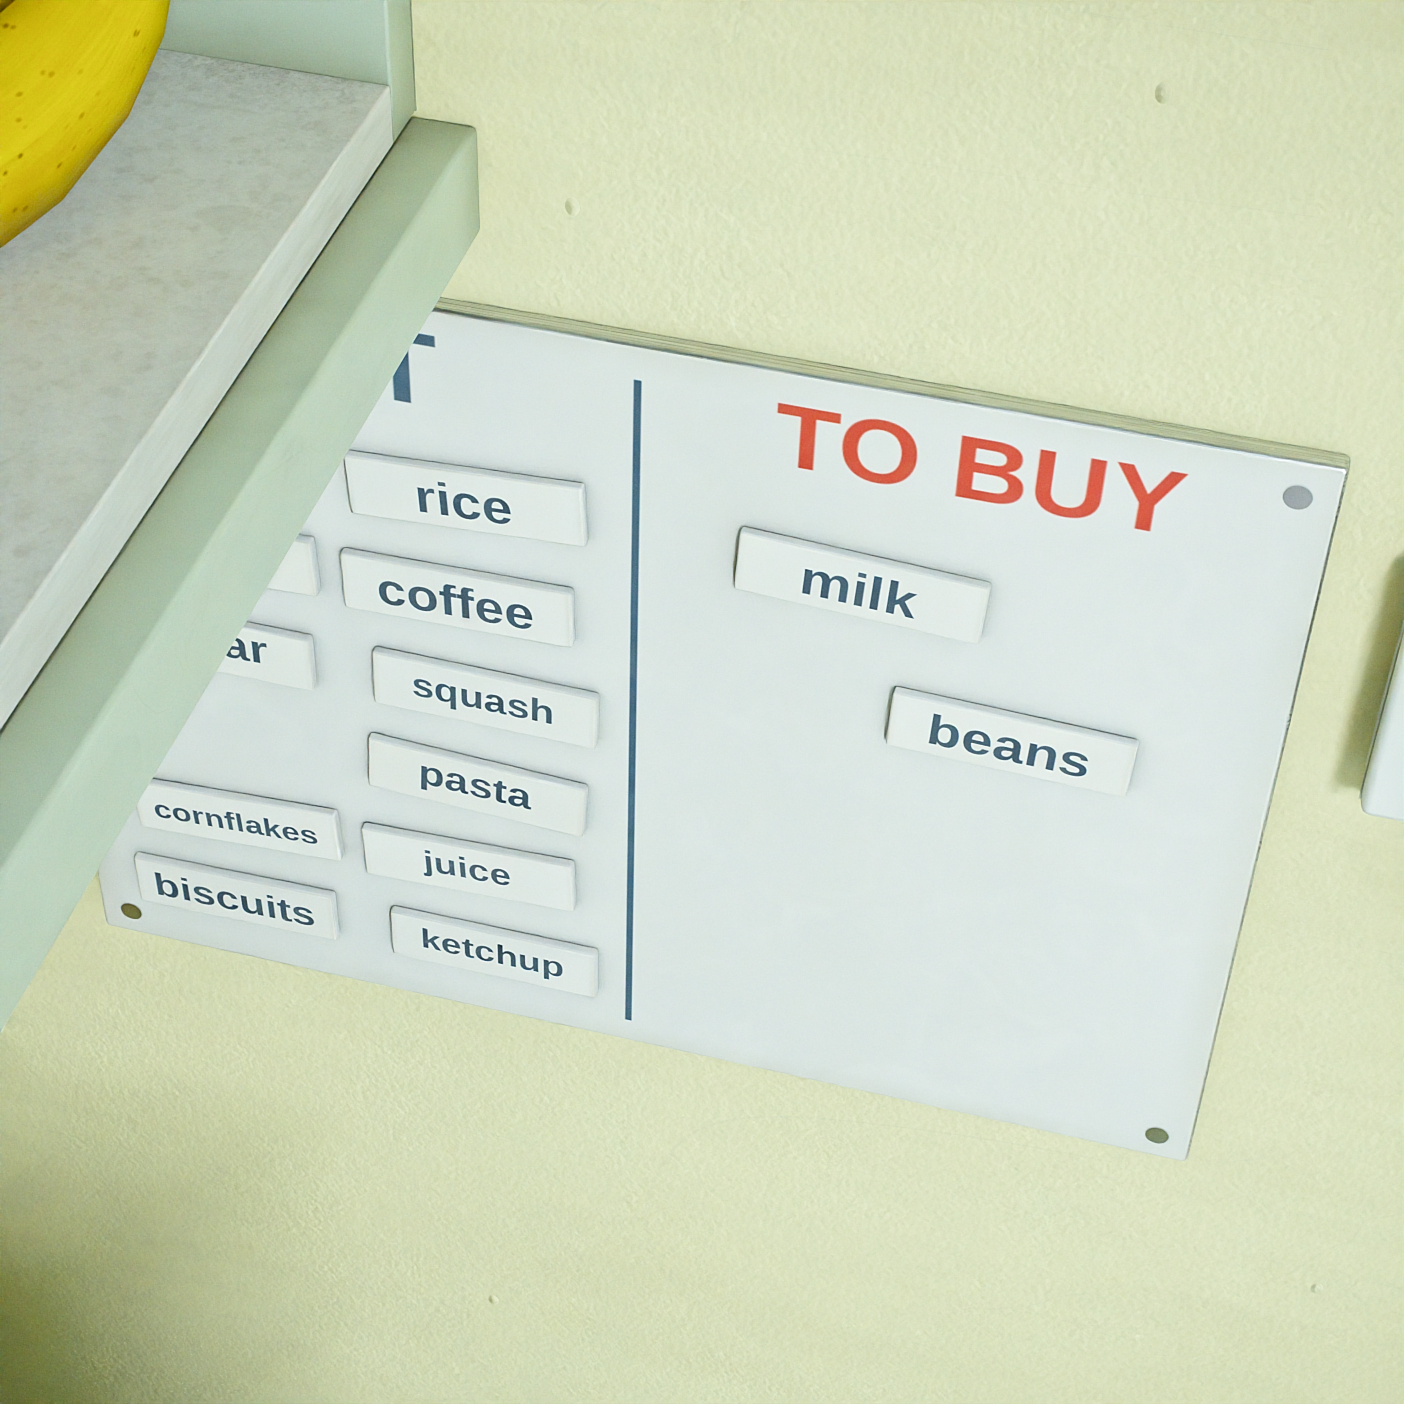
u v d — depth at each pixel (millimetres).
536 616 846
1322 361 728
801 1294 1060
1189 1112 923
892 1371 1078
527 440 806
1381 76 671
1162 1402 1046
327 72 726
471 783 902
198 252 662
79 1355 1230
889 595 804
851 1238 1029
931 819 865
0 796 549
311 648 883
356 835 940
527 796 899
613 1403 1144
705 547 815
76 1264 1181
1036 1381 1058
